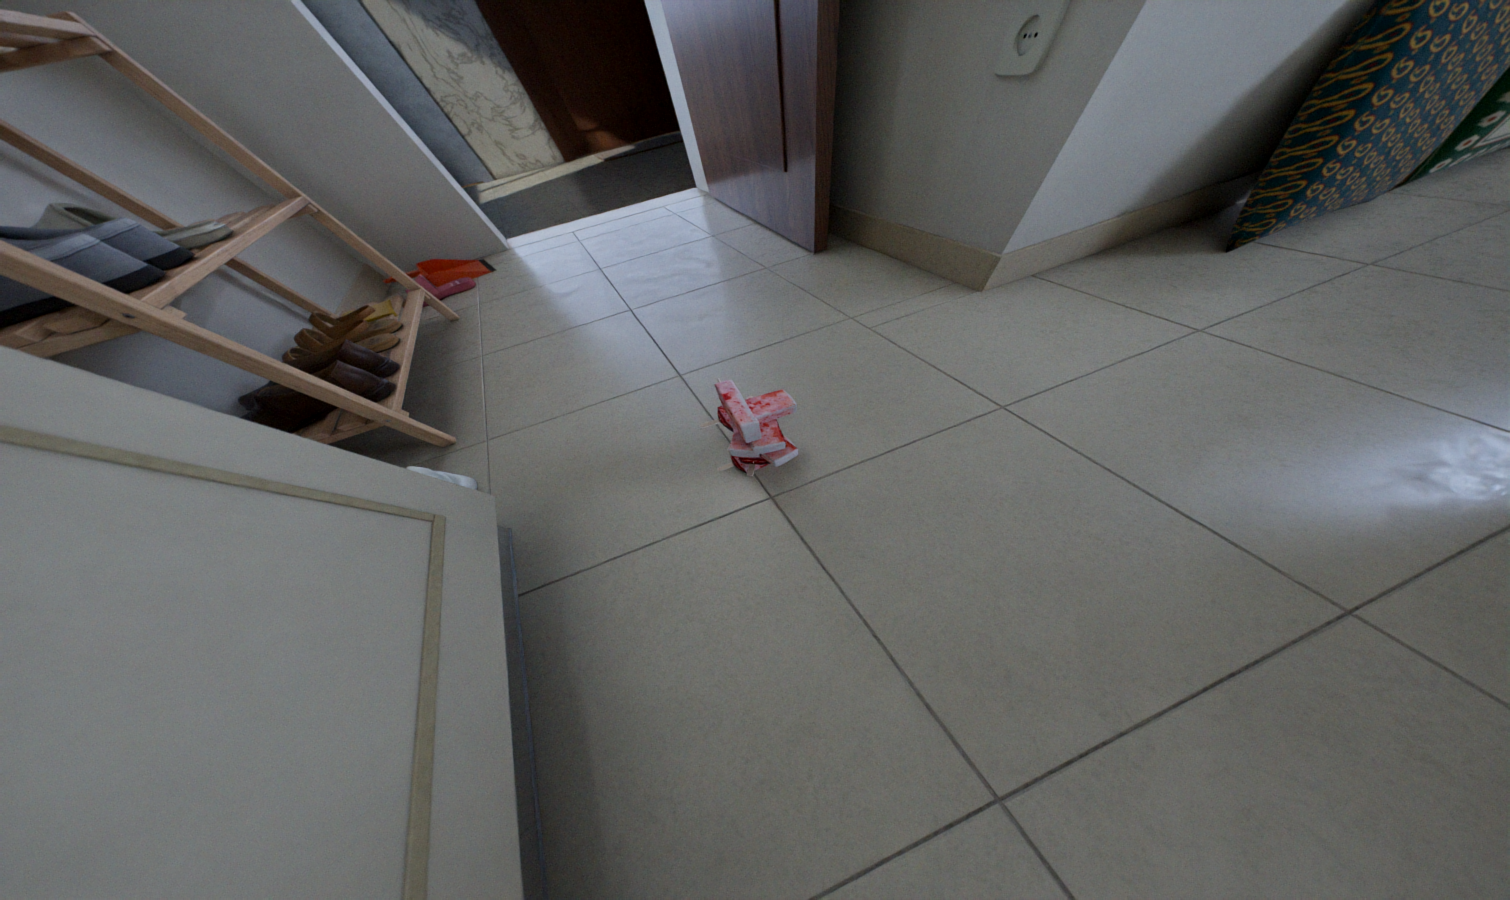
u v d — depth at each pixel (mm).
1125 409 506
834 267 911
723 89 924
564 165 2445
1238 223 683
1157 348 572
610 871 291
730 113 957
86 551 156
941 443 514
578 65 2183
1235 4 423
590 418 665
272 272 888
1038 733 306
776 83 730
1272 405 476
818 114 687
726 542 463
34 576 141
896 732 320
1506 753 263
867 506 467
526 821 305
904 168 739
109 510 168
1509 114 656
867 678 349
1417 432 425
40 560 145
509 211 1814
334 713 194
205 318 678
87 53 512
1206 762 282
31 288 357
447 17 1846
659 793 317
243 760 159
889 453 516
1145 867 254
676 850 293
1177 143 589
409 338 750
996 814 280
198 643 167
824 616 390
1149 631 340
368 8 1744
